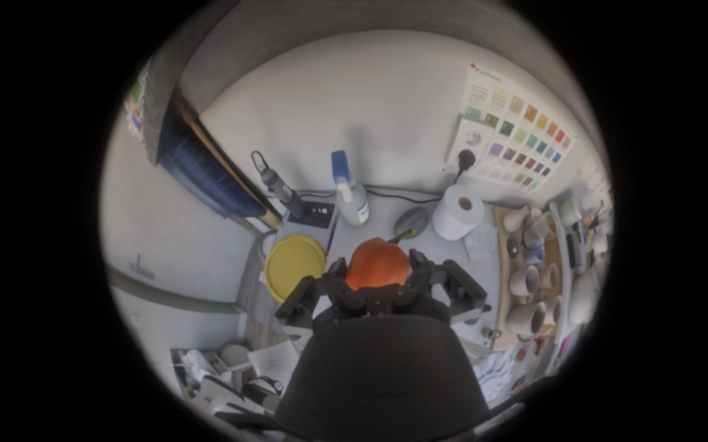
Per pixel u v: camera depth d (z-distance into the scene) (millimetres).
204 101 125
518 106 117
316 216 523
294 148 403
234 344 635
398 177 431
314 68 188
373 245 162
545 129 101
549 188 203
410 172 400
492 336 191
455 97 181
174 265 437
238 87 205
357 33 119
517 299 204
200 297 609
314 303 111
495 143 220
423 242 370
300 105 271
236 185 527
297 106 273
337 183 213
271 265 457
